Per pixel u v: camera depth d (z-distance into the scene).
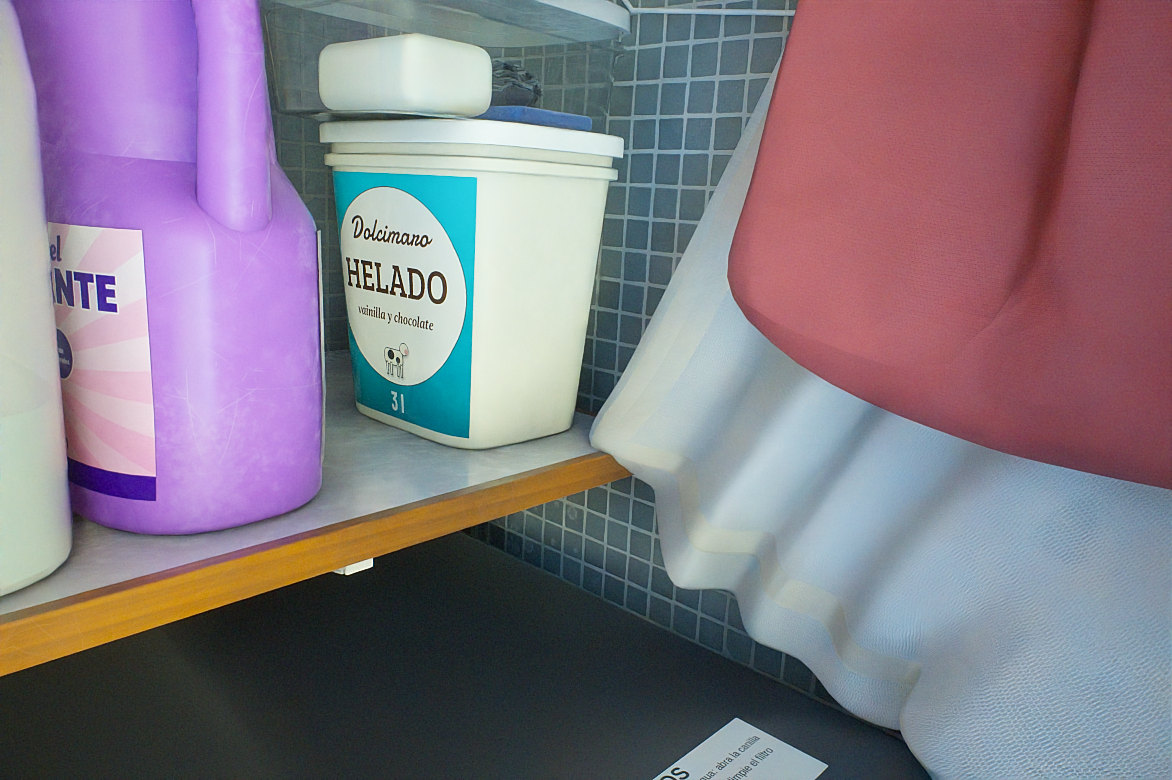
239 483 0.362
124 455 0.346
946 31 0.334
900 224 0.342
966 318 0.329
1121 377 0.290
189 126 0.361
